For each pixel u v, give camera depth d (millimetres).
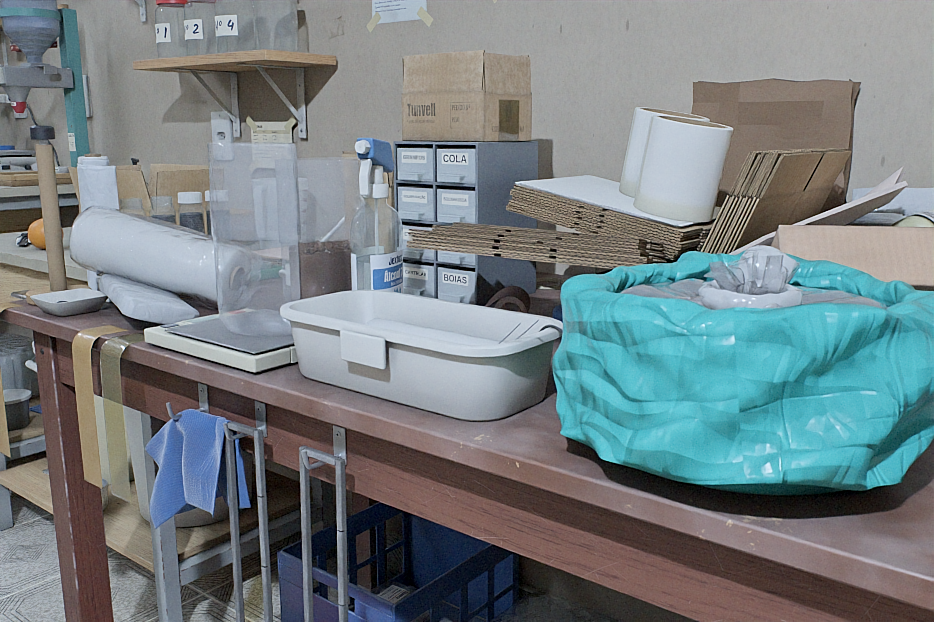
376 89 1755
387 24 1706
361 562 1755
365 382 833
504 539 760
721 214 974
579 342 639
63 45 2334
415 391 791
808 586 590
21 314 1214
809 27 1211
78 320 1166
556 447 703
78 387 1107
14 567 1983
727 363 540
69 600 1354
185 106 2180
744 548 571
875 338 532
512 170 1268
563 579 1662
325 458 852
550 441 717
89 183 1305
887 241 860
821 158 1019
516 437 726
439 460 794
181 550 1736
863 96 1182
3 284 1896
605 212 1111
